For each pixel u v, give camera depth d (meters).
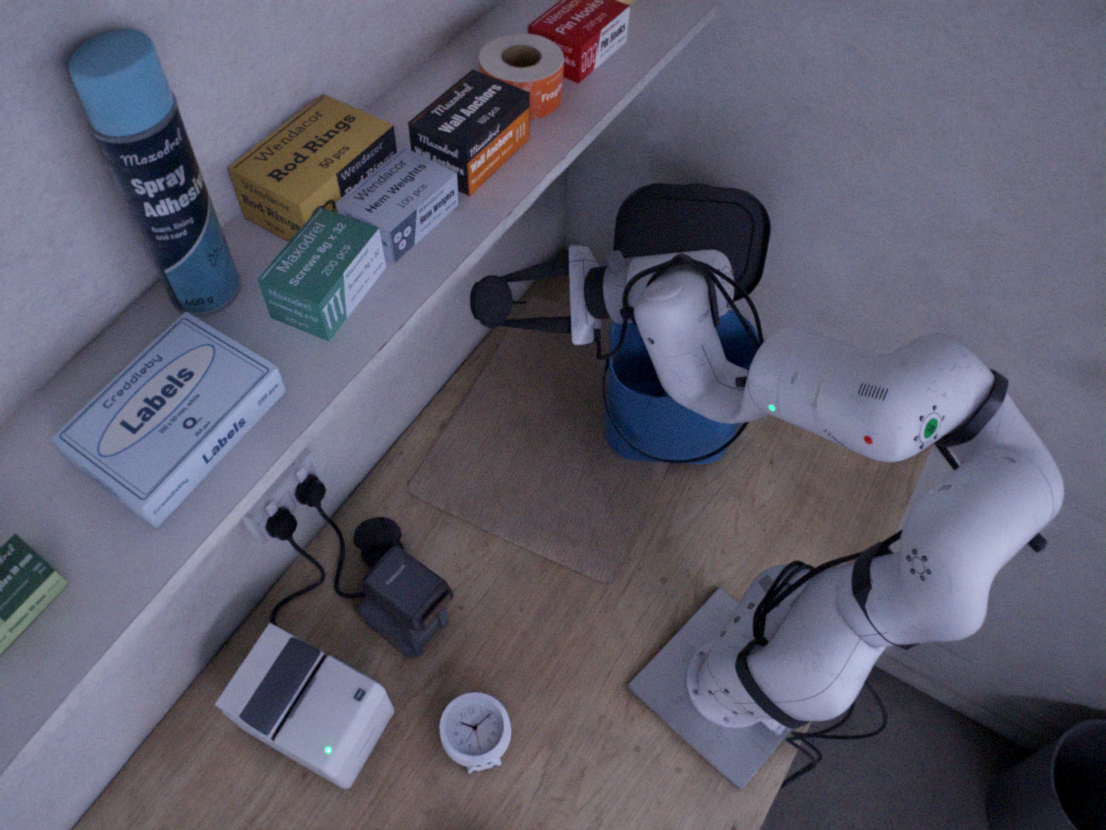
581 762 1.099
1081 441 1.243
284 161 0.747
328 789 1.067
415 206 0.750
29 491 0.625
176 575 0.597
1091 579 1.441
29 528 0.608
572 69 0.911
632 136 1.318
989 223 1.079
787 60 1.077
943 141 1.035
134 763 1.069
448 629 1.194
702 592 1.237
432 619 1.040
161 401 0.636
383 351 0.717
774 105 1.138
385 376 1.229
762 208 1.198
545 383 1.428
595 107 0.898
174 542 0.608
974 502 0.640
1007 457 0.682
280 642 1.046
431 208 0.770
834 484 1.343
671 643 1.182
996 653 1.772
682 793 1.080
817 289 1.335
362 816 1.050
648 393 1.419
